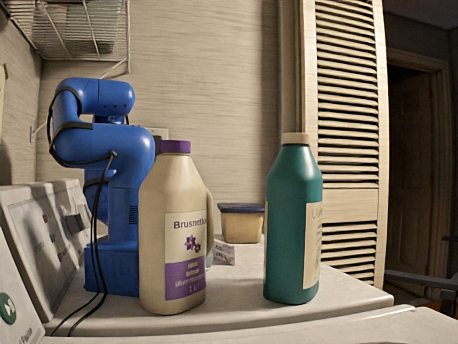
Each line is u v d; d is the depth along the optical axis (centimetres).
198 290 52.5
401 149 331.3
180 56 126.4
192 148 127.4
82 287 58.1
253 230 101.3
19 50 88.9
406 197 322.4
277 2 135.8
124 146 59.1
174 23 125.8
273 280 54.6
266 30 134.7
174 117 125.8
